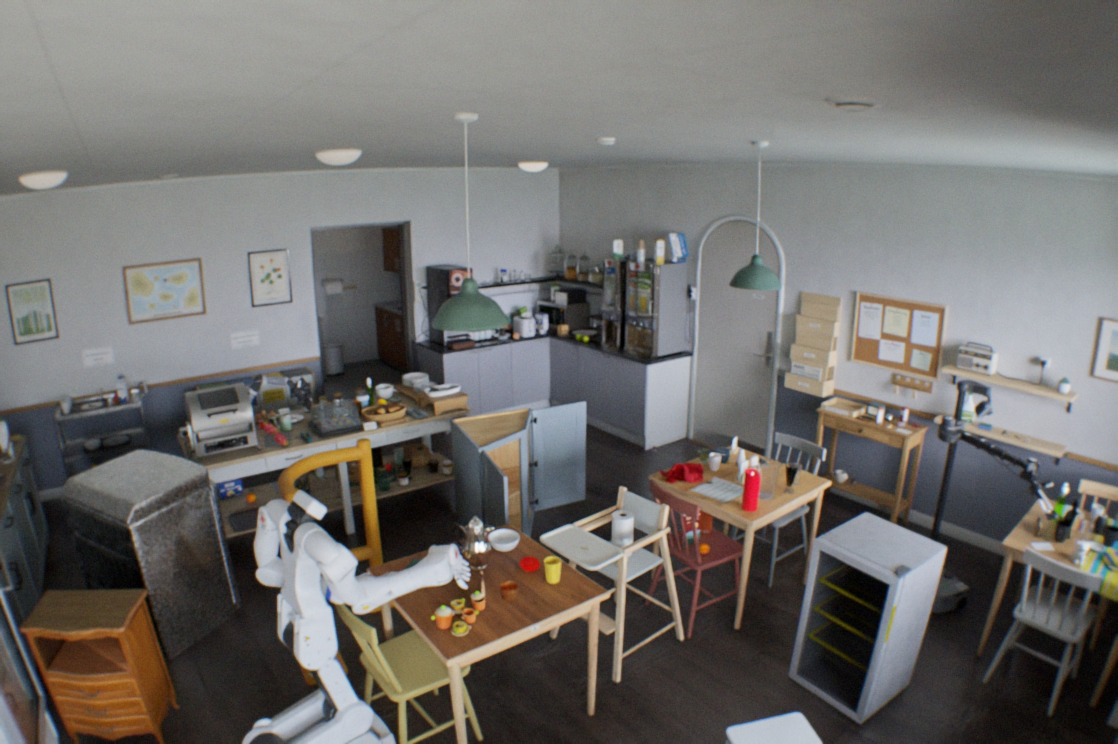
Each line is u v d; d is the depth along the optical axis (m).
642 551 3.476
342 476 4.614
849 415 4.746
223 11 0.859
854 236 4.786
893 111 1.906
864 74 1.380
